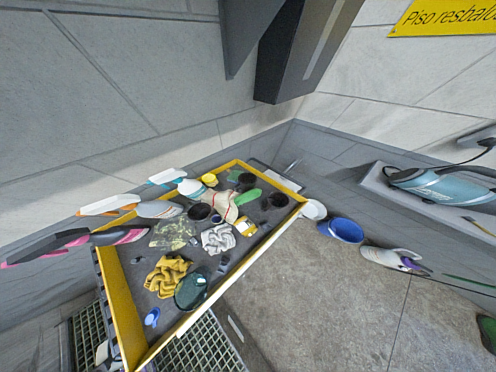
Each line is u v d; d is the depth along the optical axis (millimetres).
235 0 178
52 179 232
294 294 871
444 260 744
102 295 291
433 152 448
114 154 265
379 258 893
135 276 335
